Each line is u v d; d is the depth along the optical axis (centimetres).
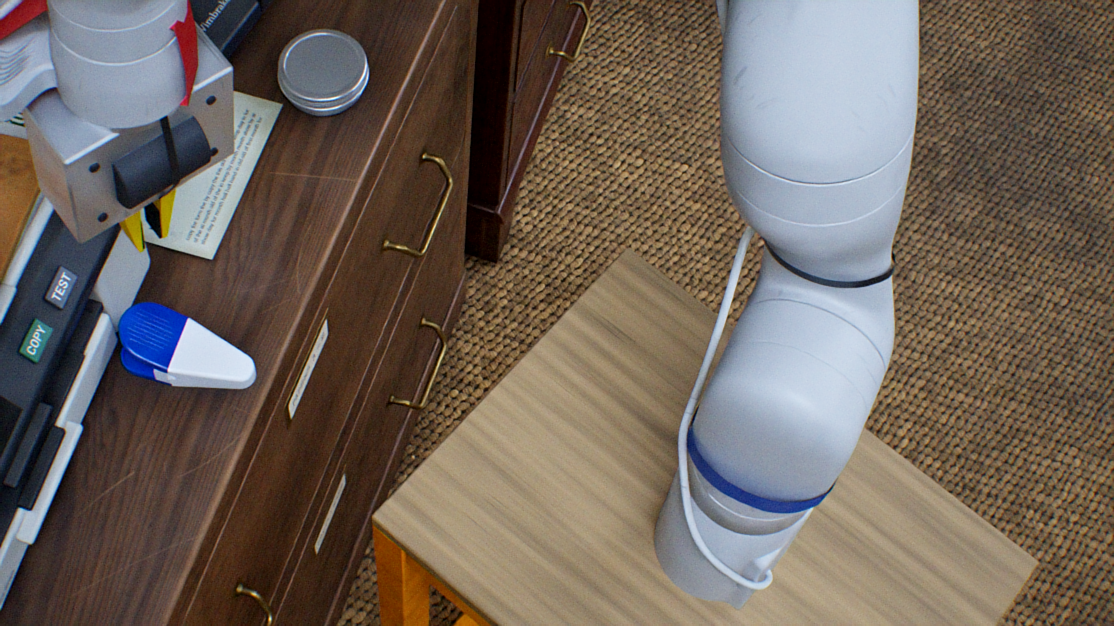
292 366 118.7
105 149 78.7
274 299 111.7
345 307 130.4
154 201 90.8
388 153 128.4
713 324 122.5
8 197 95.4
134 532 102.7
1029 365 201.6
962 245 209.4
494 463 115.5
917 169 214.6
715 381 86.7
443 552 112.0
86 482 104.0
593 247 204.3
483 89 170.6
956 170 215.2
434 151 147.7
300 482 134.3
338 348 132.7
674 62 219.6
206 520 103.6
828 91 65.0
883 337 87.0
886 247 79.6
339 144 118.3
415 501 113.6
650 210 207.7
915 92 67.5
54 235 97.5
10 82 74.7
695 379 120.1
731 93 67.9
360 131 119.0
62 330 96.7
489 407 117.6
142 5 69.6
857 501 116.5
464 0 139.3
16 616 99.2
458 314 197.4
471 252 201.4
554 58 197.8
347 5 124.6
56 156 77.6
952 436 195.9
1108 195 215.6
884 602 112.9
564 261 203.0
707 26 223.1
